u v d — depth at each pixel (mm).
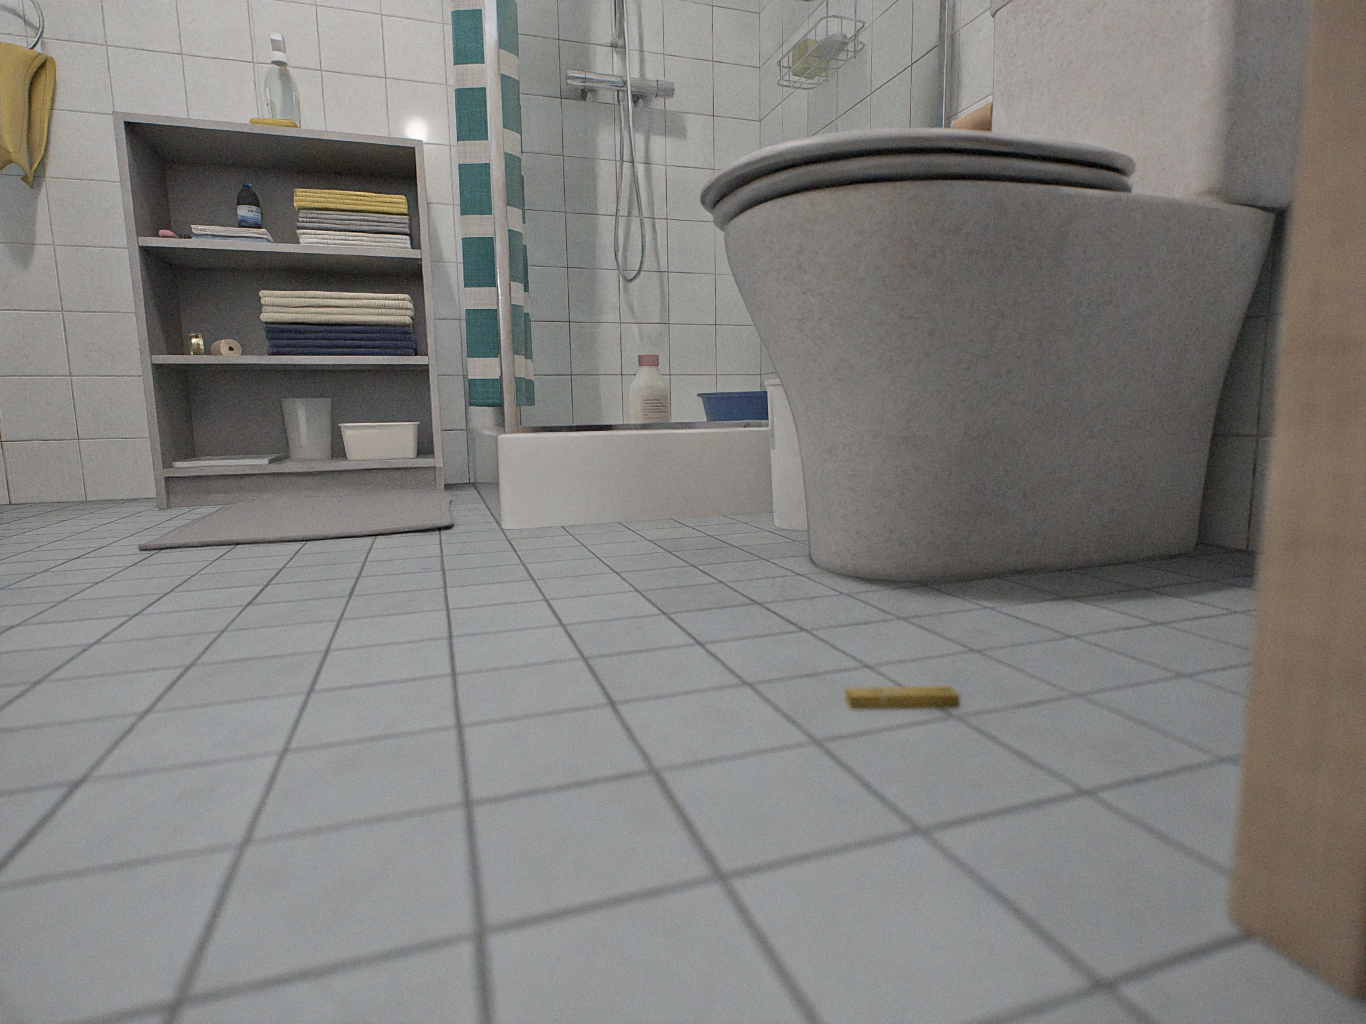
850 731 455
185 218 1783
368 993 256
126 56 1724
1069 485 865
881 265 735
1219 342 884
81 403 1778
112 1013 249
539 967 266
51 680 568
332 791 393
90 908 303
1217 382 915
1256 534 953
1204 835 340
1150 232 779
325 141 1653
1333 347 238
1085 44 941
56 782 408
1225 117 798
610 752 432
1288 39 805
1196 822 350
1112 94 910
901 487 821
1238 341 959
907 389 788
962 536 834
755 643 627
